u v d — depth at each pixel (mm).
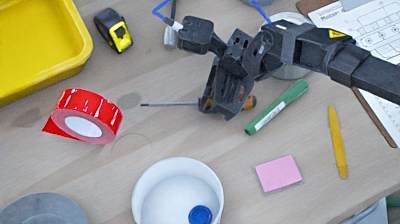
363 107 1111
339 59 870
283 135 1092
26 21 1223
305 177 1055
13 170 1083
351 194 1038
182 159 1020
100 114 1020
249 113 1115
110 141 1073
